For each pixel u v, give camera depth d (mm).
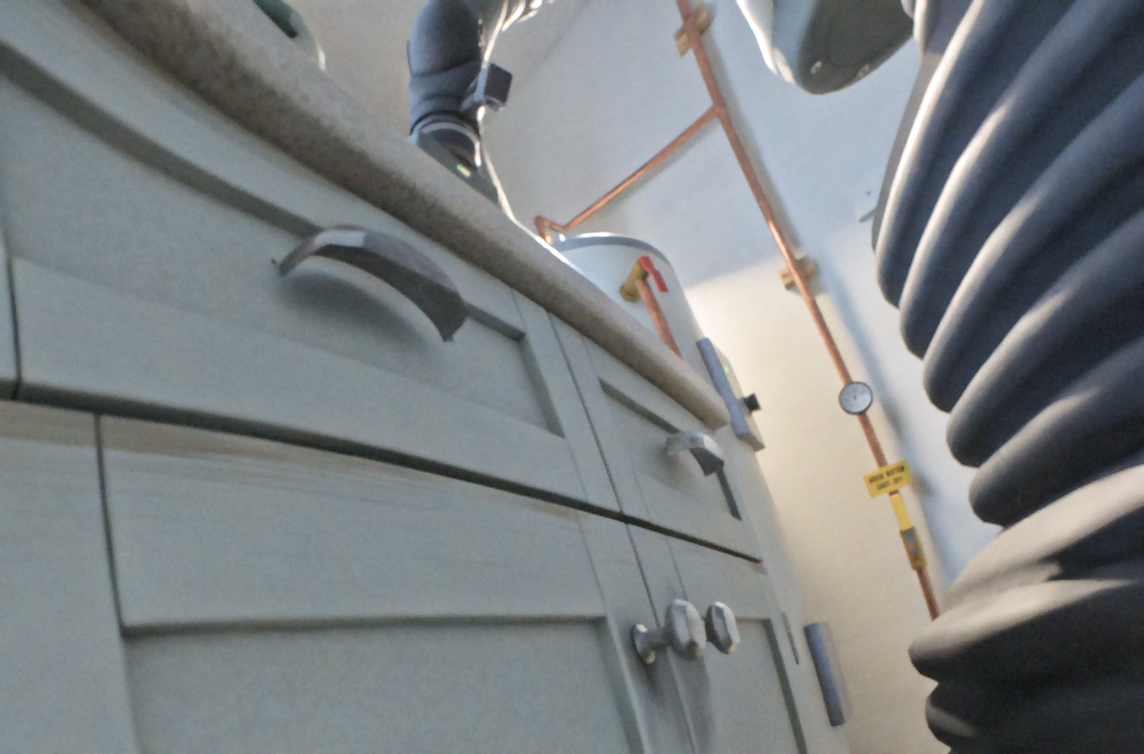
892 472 1031
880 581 1119
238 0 185
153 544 140
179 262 174
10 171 139
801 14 439
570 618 283
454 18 441
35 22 146
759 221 1151
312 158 225
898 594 1098
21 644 113
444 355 274
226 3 180
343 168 234
